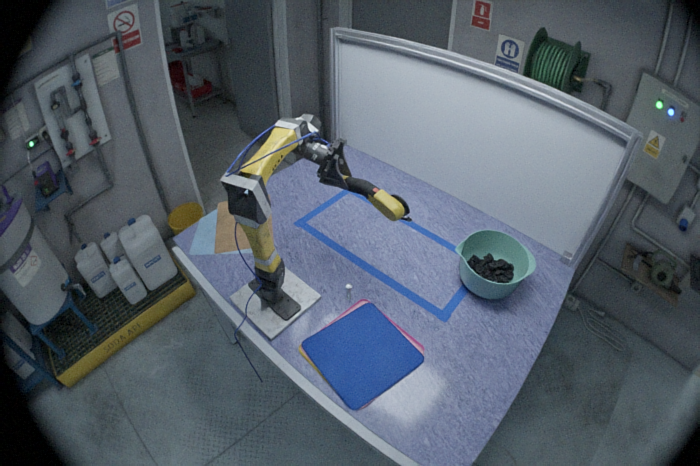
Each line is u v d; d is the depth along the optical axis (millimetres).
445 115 1321
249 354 1813
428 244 1303
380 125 1576
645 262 1577
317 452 1432
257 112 3135
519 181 1251
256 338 995
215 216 1374
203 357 1763
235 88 3316
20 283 1048
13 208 1015
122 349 1704
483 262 1199
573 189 1103
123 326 1681
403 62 1304
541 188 1198
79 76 1223
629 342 1824
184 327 1893
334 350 970
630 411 1451
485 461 1384
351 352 968
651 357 1706
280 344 983
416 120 1428
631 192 1538
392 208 936
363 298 1120
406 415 837
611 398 1547
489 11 1616
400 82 1371
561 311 2058
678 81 1048
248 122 3420
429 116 1374
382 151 1659
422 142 1472
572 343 1872
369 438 789
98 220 1846
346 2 2293
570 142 1025
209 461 1316
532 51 1304
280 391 1667
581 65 1391
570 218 1168
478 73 1086
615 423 1417
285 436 1482
